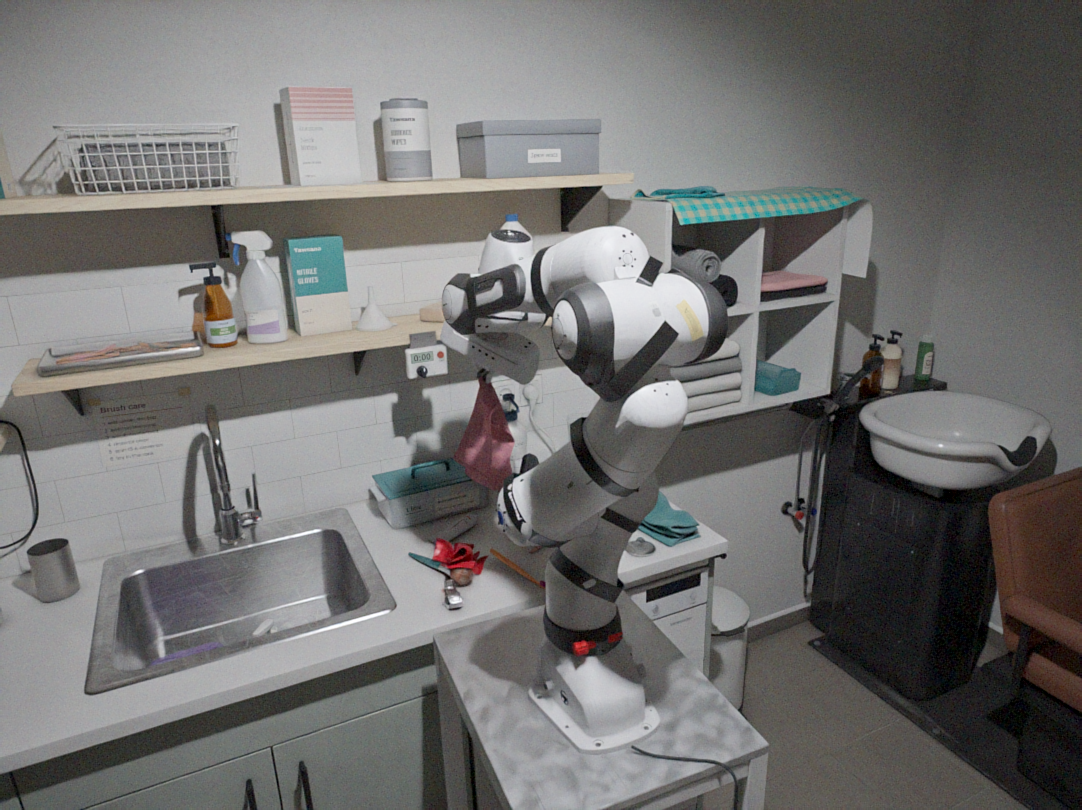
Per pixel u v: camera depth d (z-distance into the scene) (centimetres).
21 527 159.9
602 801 99.5
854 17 219.8
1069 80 218.3
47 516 161.5
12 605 150.9
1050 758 204.1
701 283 89.3
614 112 194.5
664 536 168.6
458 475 183.6
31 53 139.4
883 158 240.1
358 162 158.2
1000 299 247.4
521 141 164.6
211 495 175.6
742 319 203.4
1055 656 193.6
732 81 207.6
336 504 189.9
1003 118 237.0
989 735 228.0
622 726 109.5
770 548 267.8
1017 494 196.6
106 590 154.7
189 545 172.1
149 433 165.8
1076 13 213.8
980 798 207.7
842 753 224.4
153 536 172.4
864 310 255.4
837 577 263.1
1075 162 220.4
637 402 85.8
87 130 143.9
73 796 122.7
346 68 163.7
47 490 160.1
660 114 200.6
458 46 172.8
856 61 224.6
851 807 206.0
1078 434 232.1
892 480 242.1
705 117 206.9
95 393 159.1
